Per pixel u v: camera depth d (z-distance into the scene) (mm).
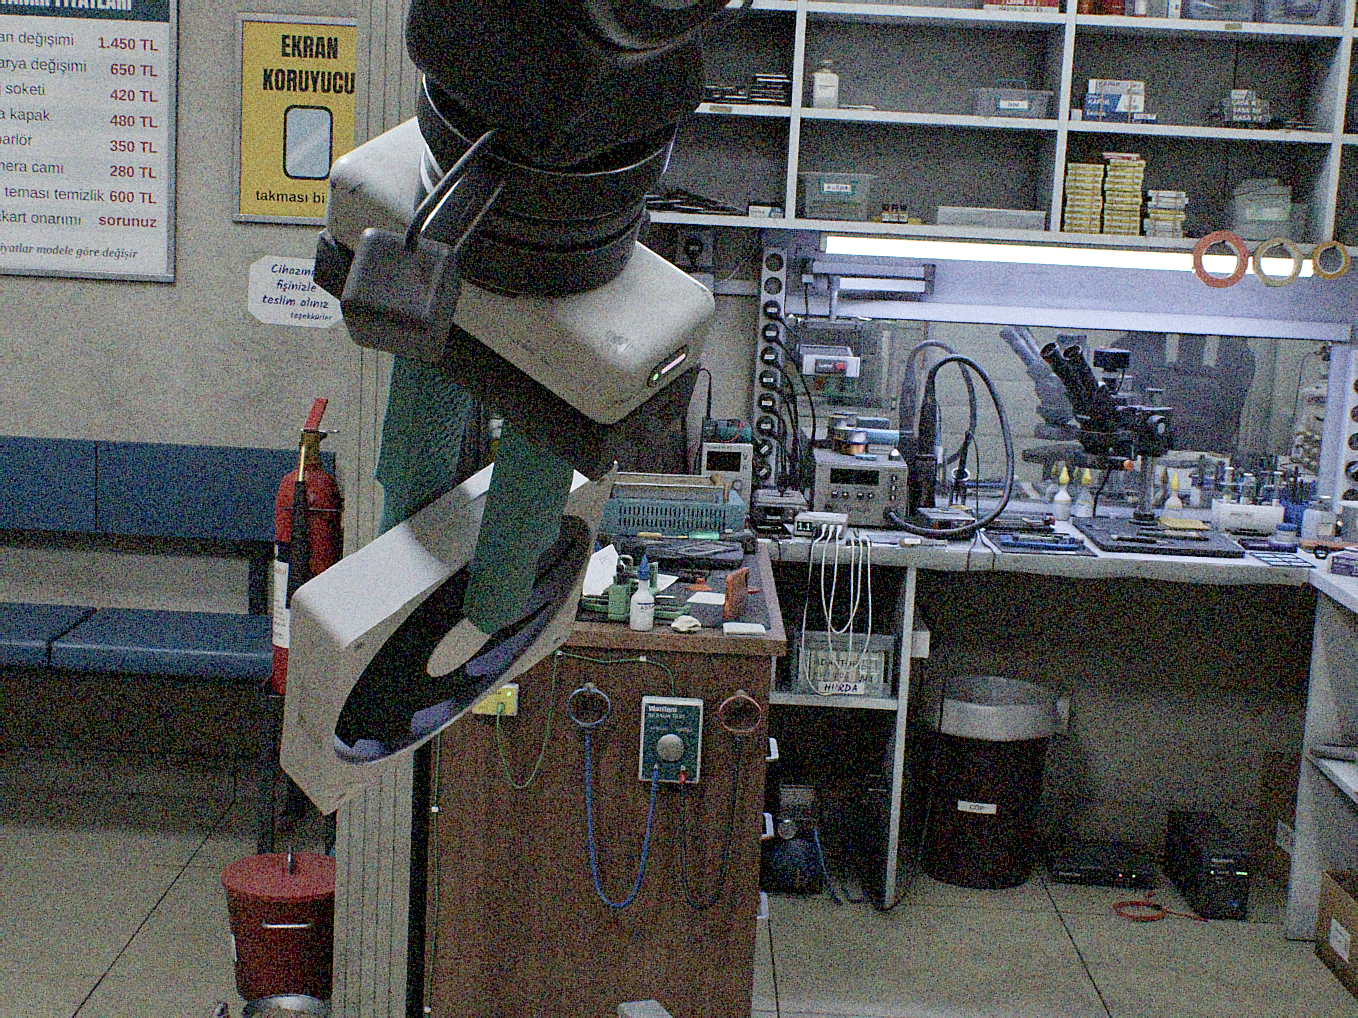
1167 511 4515
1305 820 4111
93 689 4703
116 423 4608
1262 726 4667
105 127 4502
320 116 4490
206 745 4719
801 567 4630
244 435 4607
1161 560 4075
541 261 556
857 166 4486
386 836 3267
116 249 4542
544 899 3269
